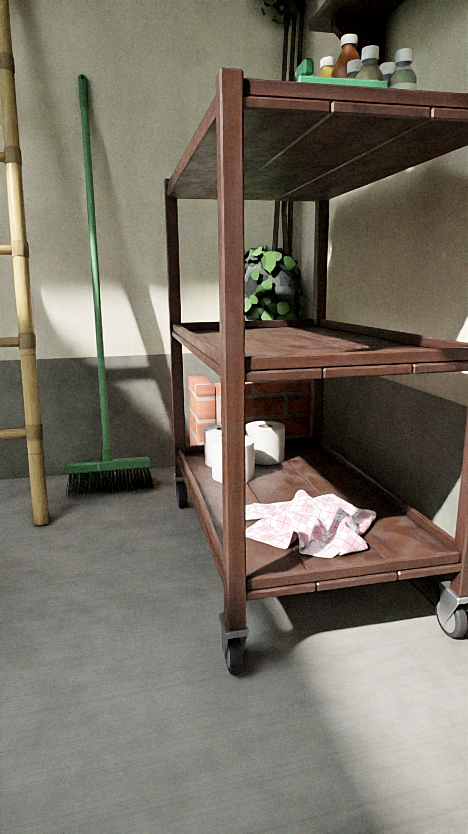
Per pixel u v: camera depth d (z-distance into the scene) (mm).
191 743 790
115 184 1732
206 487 1324
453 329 1079
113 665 954
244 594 866
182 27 1667
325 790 714
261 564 959
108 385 1877
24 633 1044
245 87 696
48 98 1636
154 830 665
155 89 1692
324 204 1490
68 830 666
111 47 1639
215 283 1874
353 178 1178
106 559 1322
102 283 1795
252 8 1696
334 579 908
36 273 1744
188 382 1921
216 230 1833
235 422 793
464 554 943
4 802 703
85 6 1600
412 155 969
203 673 931
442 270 1102
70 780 733
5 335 1769
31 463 1492
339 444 1677
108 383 1876
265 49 1732
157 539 1423
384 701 864
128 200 1751
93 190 1658
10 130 1473
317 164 1034
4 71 1468
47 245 1732
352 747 780
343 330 1408
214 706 858
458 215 1041
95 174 1713
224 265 736
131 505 1644
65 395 1854
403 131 813
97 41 1628
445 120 761
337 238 1599
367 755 766
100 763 759
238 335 763
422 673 925
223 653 928
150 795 710
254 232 1861
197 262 1844
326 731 808
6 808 695
